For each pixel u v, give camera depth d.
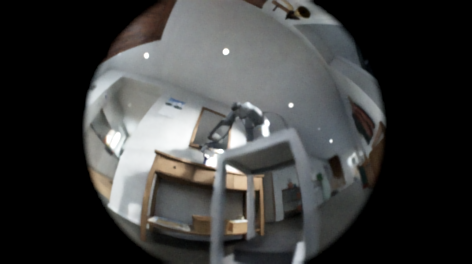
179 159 0.750
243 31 1.047
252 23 0.928
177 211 0.718
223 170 0.496
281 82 1.684
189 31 0.987
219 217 0.338
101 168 0.973
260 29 0.996
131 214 0.397
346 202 0.752
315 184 2.316
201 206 0.872
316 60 1.198
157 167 0.629
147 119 1.102
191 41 1.135
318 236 0.330
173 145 1.128
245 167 0.714
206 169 0.831
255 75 1.629
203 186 0.831
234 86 1.814
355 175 3.506
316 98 1.834
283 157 0.599
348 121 2.221
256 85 1.779
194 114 1.572
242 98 2.012
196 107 1.680
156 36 0.640
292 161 0.629
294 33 0.922
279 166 0.665
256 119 0.759
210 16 0.824
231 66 1.519
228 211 0.956
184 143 1.219
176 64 1.418
